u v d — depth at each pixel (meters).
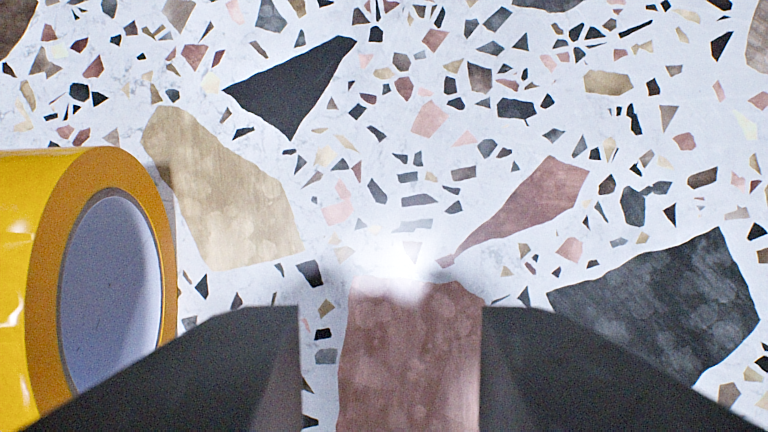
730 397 0.259
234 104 0.276
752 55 0.271
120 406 0.075
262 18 0.279
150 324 0.248
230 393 0.077
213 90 0.277
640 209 0.267
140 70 0.278
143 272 0.250
